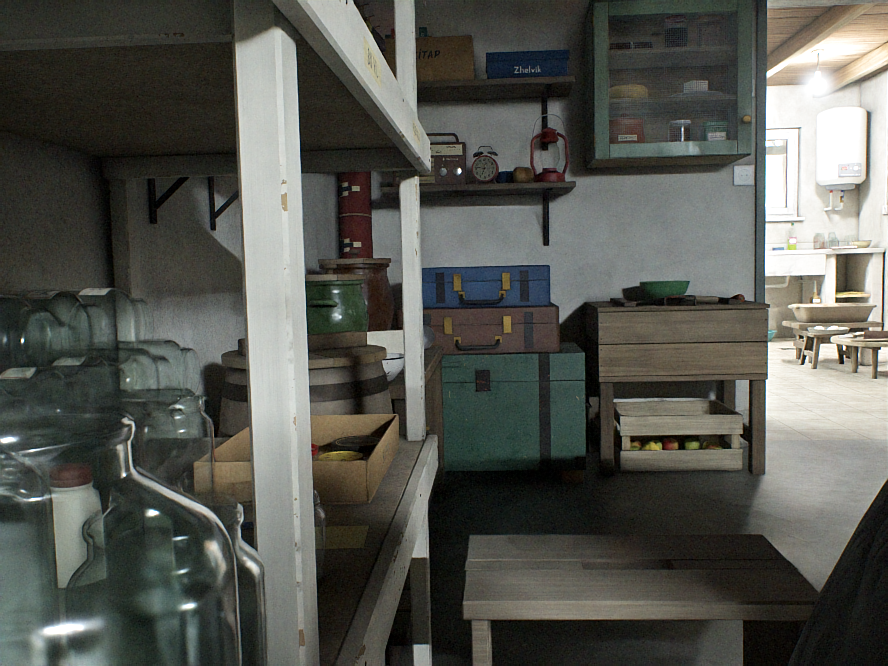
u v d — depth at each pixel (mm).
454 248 3597
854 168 7668
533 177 3552
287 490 526
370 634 675
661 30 3190
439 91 3341
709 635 1811
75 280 1311
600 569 1050
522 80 3228
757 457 3130
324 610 719
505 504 2829
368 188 3482
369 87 729
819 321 6291
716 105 3200
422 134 1257
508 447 3079
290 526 528
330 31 557
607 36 3195
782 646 975
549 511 2737
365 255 3440
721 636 1805
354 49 653
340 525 954
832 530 2480
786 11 5657
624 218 3543
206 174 1369
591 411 3553
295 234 533
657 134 3496
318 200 3122
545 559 1056
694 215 3524
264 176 510
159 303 1635
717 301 3189
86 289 1103
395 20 1349
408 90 1356
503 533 2527
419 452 1323
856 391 4970
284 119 510
